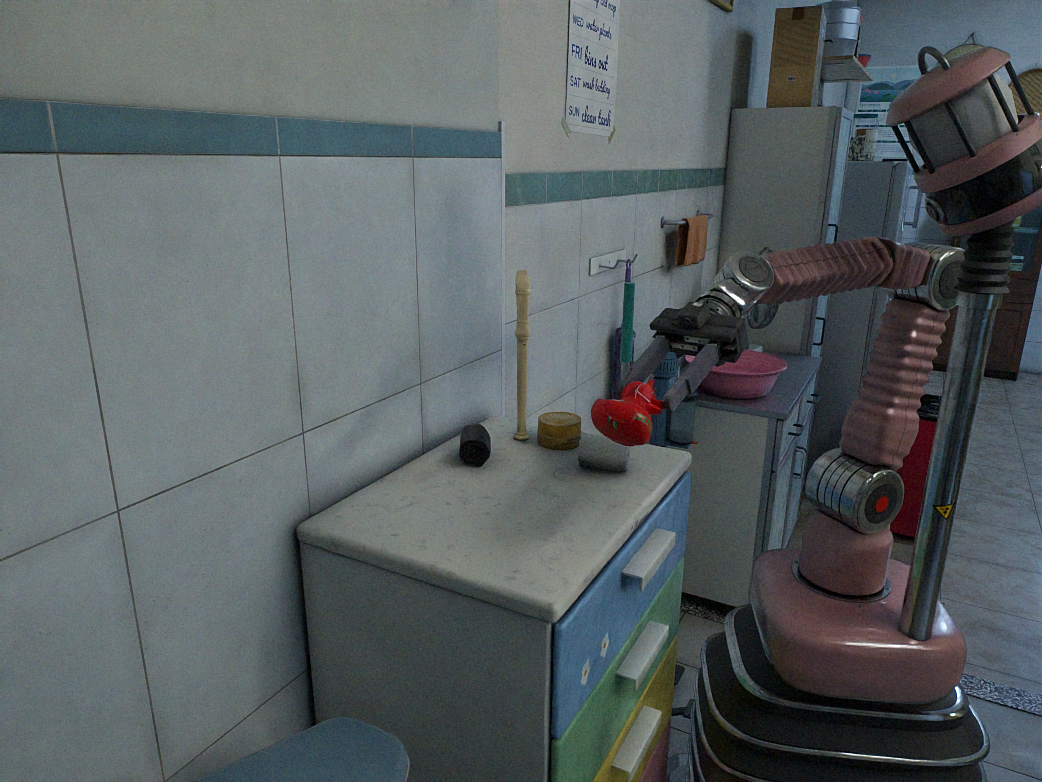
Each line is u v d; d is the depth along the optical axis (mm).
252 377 1021
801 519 3475
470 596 987
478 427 1369
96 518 851
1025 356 5917
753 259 1106
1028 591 2904
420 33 1237
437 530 1105
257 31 953
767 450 2462
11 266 732
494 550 1050
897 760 1316
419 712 1101
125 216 827
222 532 1016
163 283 881
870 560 1327
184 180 885
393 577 1053
